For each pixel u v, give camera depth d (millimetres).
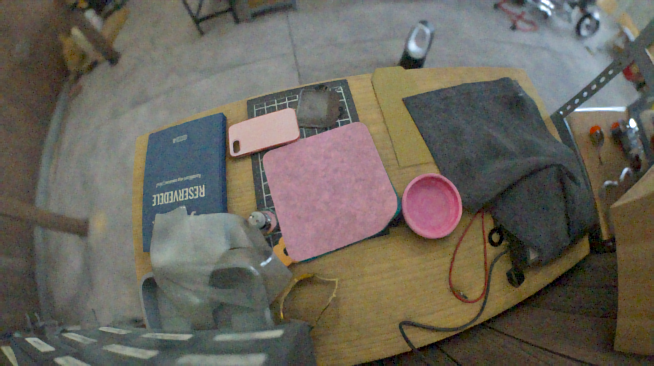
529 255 367
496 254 429
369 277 429
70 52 1493
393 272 430
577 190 357
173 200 448
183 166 467
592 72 1747
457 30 1757
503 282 412
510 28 1821
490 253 430
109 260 1301
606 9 2766
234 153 484
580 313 238
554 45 1810
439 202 452
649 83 139
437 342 423
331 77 1605
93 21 1738
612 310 169
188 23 1893
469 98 518
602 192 408
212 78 1650
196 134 485
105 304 1208
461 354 336
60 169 1532
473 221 449
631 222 114
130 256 1312
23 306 723
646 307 67
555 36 1871
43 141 1425
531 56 1714
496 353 286
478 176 452
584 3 1287
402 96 522
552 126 506
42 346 85
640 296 82
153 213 442
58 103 1639
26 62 857
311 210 456
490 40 1740
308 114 505
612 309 171
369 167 475
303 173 475
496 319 412
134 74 1752
